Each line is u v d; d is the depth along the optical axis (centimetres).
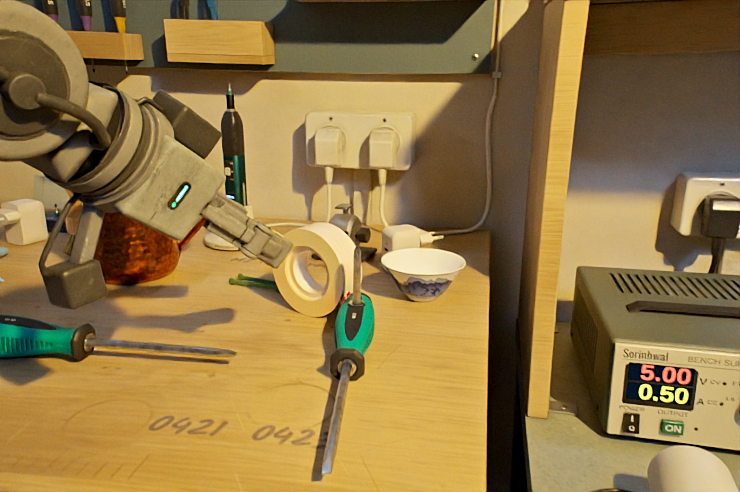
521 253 88.9
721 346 58.4
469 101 84.7
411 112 86.1
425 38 81.9
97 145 34.1
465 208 88.7
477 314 59.6
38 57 30.2
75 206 75.1
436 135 86.7
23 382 47.8
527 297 71.9
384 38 82.9
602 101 81.8
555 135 57.5
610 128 82.5
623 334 60.2
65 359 51.1
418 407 44.0
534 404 64.9
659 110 80.9
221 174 40.7
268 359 50.6
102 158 35.9
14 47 29.3
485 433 41.4
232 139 76.9
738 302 68.4
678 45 75.1
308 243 56.9
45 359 51.1
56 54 30.9
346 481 36.6
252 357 51.0
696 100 79.9
